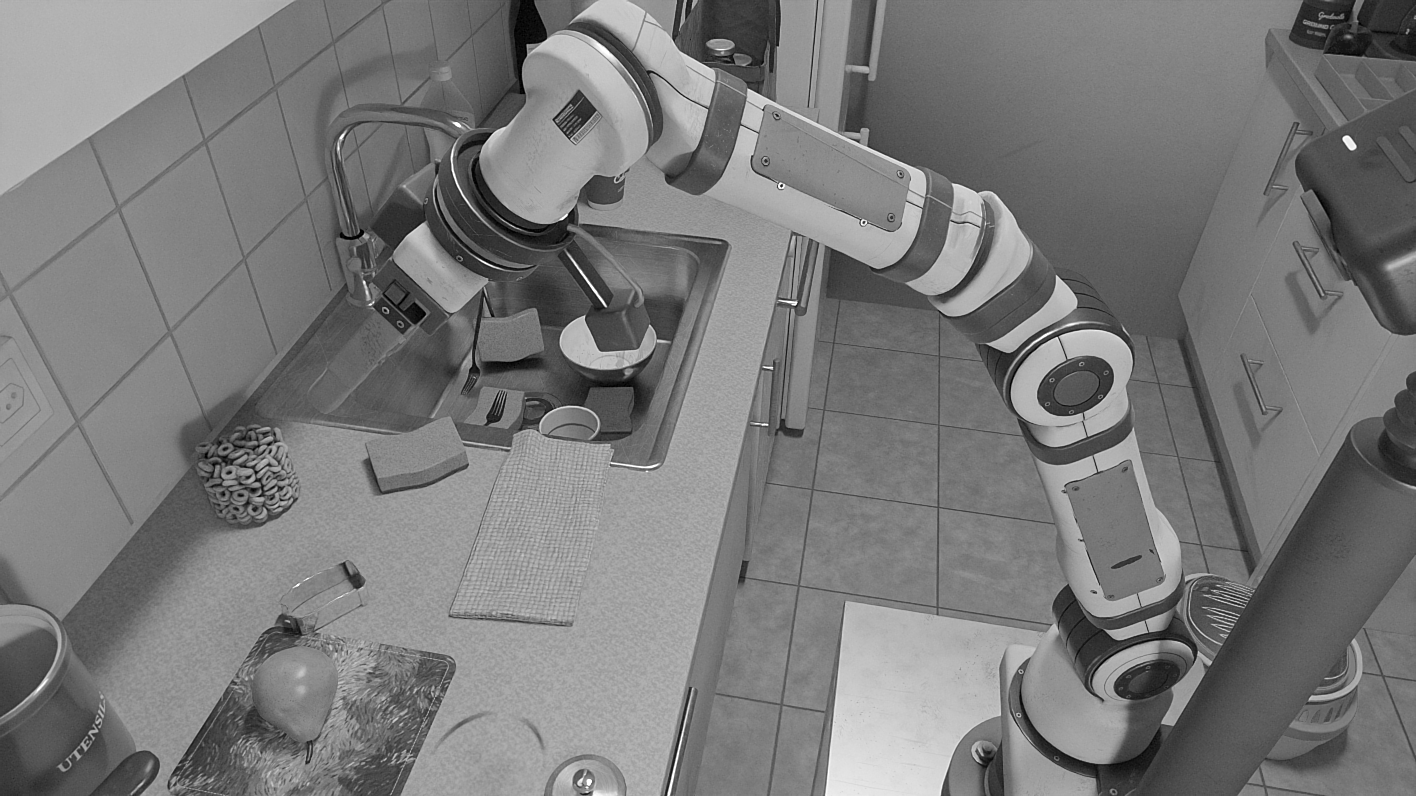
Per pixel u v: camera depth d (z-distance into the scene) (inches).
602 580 39.35
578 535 40.73
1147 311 111.07
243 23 23.84
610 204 61.56
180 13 21.65
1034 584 84.91
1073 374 19.95
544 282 61.65
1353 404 68.96
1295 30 86.59
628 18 15.59
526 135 16.45
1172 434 100.18
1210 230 101.45
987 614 82.36
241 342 46.56
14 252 33.24
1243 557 87.74
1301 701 22.03
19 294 33.67
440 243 17.97
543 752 33.60
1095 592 25.49
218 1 22.84
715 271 56.47
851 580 84.84
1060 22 93.05
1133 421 22.09
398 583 39.02
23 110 17.96
